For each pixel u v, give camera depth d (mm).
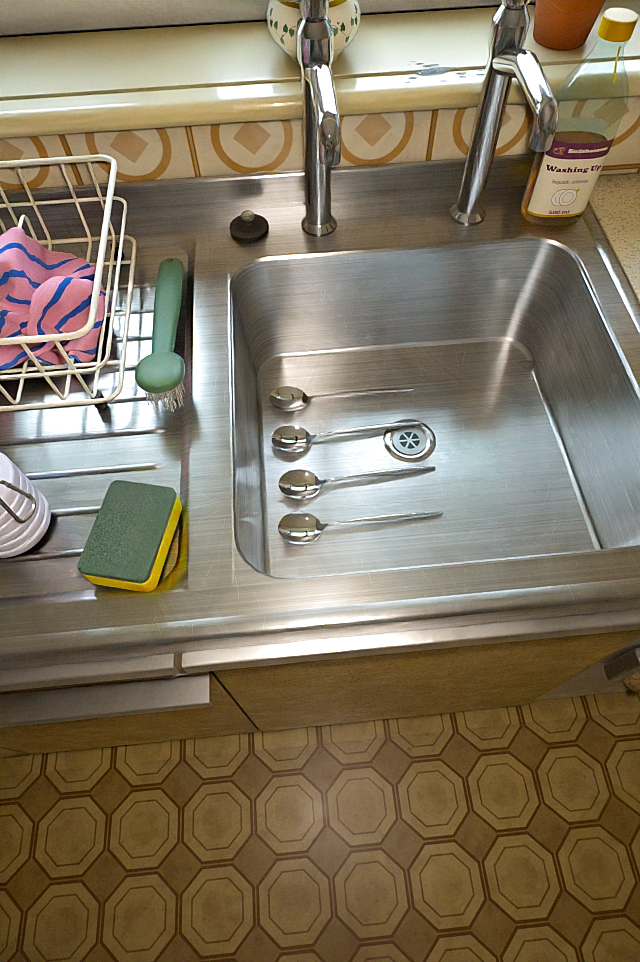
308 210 752
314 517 745
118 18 735
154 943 1117
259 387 857
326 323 847
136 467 600
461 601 519
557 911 1132
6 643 506
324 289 798
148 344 688
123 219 683
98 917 1138
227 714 973
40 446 618
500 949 1104
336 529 742
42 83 684
